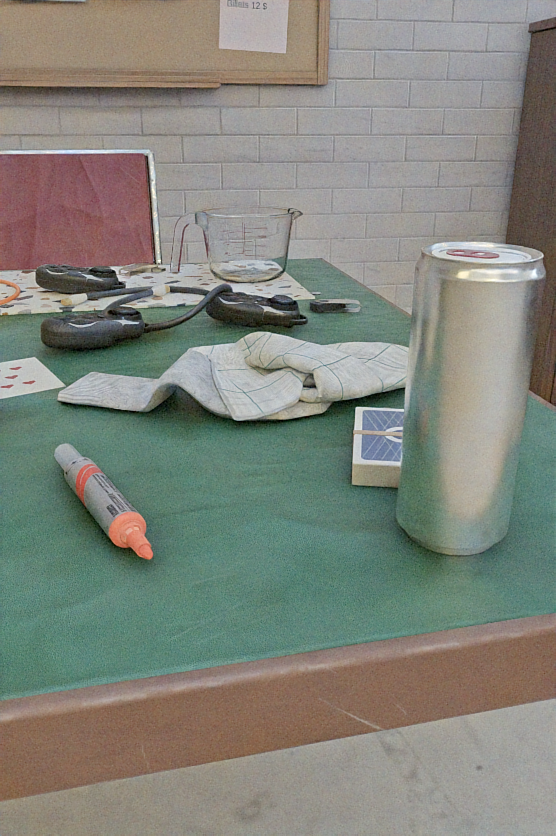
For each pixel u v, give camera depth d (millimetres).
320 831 1001
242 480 430
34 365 623
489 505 342
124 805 1038
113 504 366
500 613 316
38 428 501
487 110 2081
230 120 1983
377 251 2190
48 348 672
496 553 359
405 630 306
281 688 287
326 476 435
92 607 319
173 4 1845
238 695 283
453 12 1967
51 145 1937
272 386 536
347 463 452
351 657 292
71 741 273
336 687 294
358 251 2180
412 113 2051
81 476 397
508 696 319
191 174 2021
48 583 335
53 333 638
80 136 1939
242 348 635
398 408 537
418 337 327
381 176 2105
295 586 334
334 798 1050
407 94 2030
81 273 850
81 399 535
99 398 532
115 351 664
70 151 1407
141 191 1445
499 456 332
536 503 406
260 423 510
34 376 597
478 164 2137
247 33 1896
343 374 531
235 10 1871
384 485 422
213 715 284
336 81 1987
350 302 794
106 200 1433
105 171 1426
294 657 291
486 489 337
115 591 330
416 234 2188
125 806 1036
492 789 1065
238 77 1925
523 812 1030
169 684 278
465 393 319
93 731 274
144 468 444
